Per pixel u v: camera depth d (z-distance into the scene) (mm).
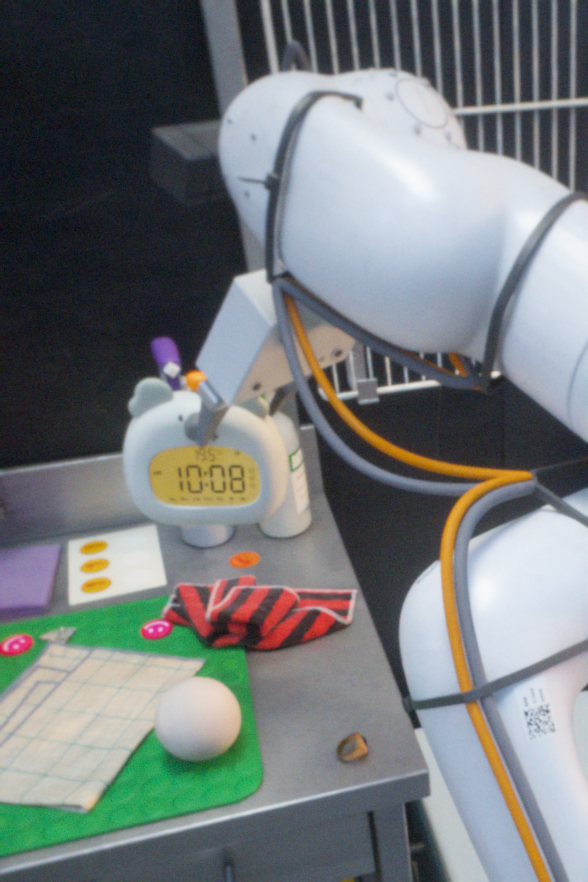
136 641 870
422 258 342
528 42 918
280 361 526
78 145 860
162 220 917
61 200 882
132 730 748
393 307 358
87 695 796
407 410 1118
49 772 717
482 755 338
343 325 401
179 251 939
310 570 973
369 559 1232
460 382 393
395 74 413
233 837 692
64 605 936
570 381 347
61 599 946
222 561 997
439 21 885
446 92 923
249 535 1044
